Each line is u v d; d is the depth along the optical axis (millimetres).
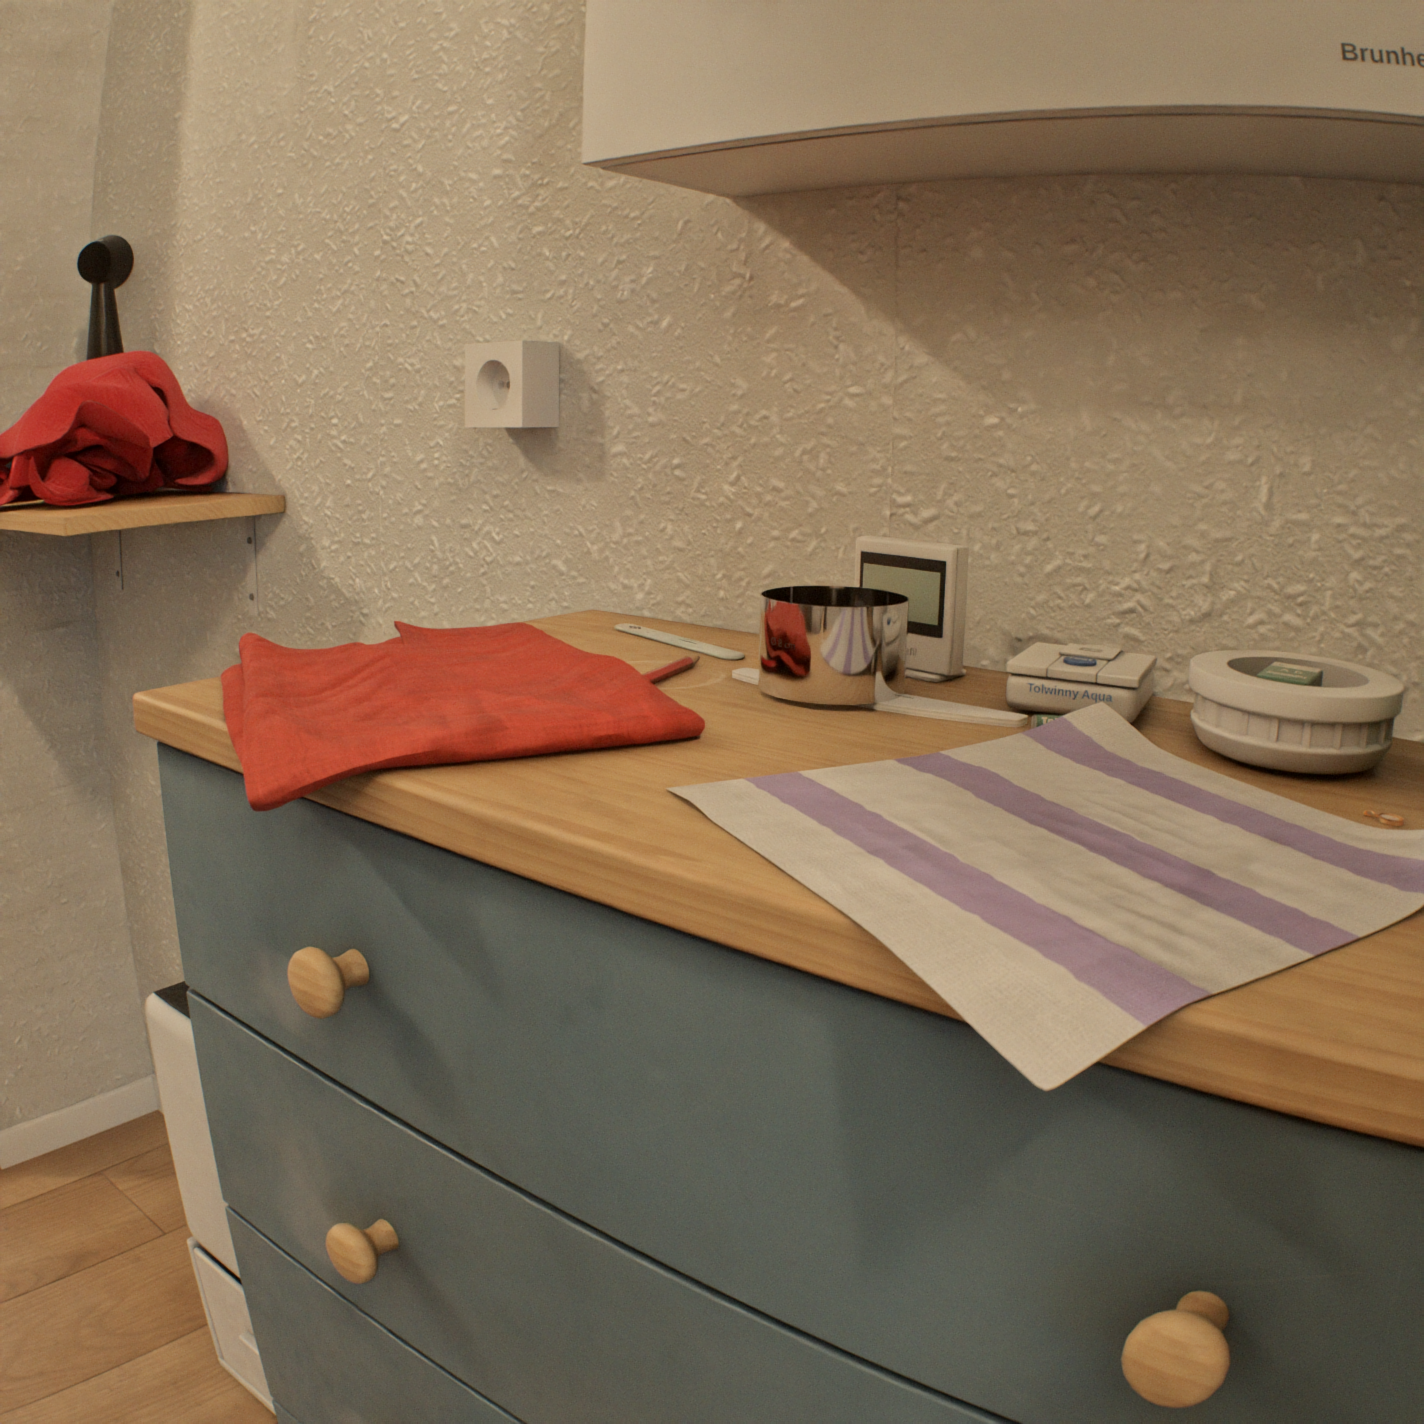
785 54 608
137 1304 1270
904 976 368
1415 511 589
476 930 503
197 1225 1097
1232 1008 312
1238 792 502
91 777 1572
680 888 417
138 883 1596
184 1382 1152
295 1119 638
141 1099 1683
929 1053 376
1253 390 634
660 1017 446
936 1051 374
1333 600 627
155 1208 1467
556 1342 529
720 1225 447
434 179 1000
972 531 759
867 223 762
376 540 1124
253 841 606
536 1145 507
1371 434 597
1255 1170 313
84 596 1525
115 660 1522
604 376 920
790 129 616
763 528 856
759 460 848
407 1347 621
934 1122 379
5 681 1447
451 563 1064
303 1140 638
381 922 546
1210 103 480
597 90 689
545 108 910
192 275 1267
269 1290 720
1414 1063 276
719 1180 443
